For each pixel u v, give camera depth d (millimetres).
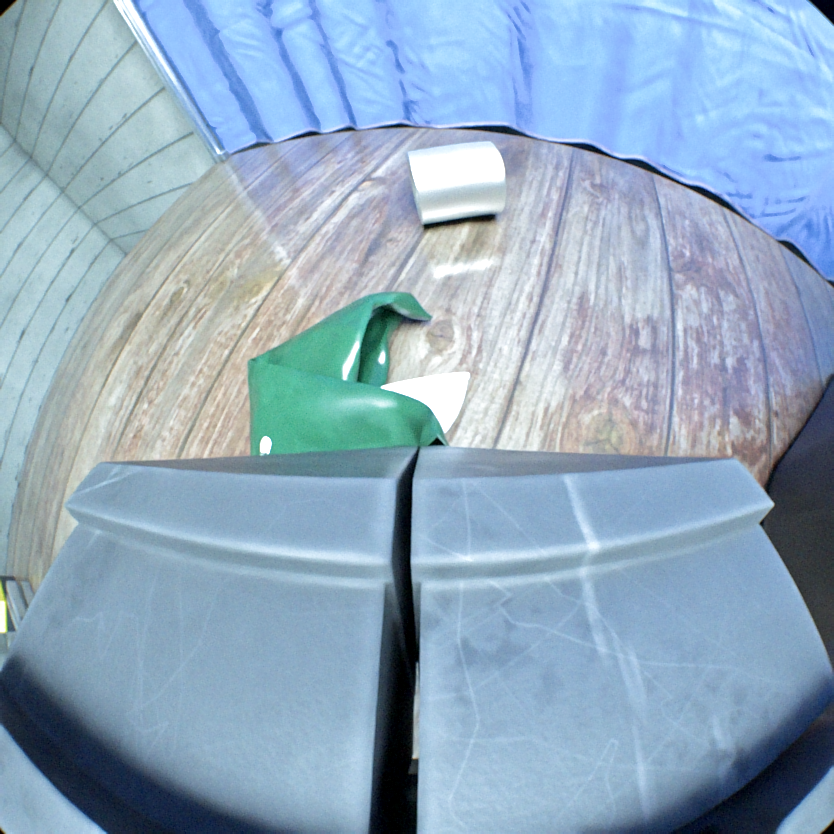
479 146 161
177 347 226
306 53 210
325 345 140
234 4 116
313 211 253
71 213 708
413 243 214
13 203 383
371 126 317
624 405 152
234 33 161
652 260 180
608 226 196
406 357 182
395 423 114
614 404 153
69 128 283
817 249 132
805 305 141
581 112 210
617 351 163
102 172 507
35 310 734
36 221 547
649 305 169
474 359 175
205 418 194
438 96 245
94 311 312
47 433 251
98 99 230
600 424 152
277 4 128
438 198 179
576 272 185
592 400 156
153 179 551
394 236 220
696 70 86
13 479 758
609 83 160
